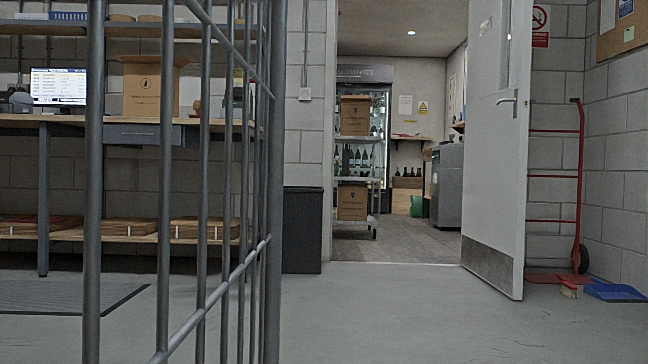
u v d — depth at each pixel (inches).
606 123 125.37
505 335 80.56
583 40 136.99
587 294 109.28
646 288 107.88
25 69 139.80
